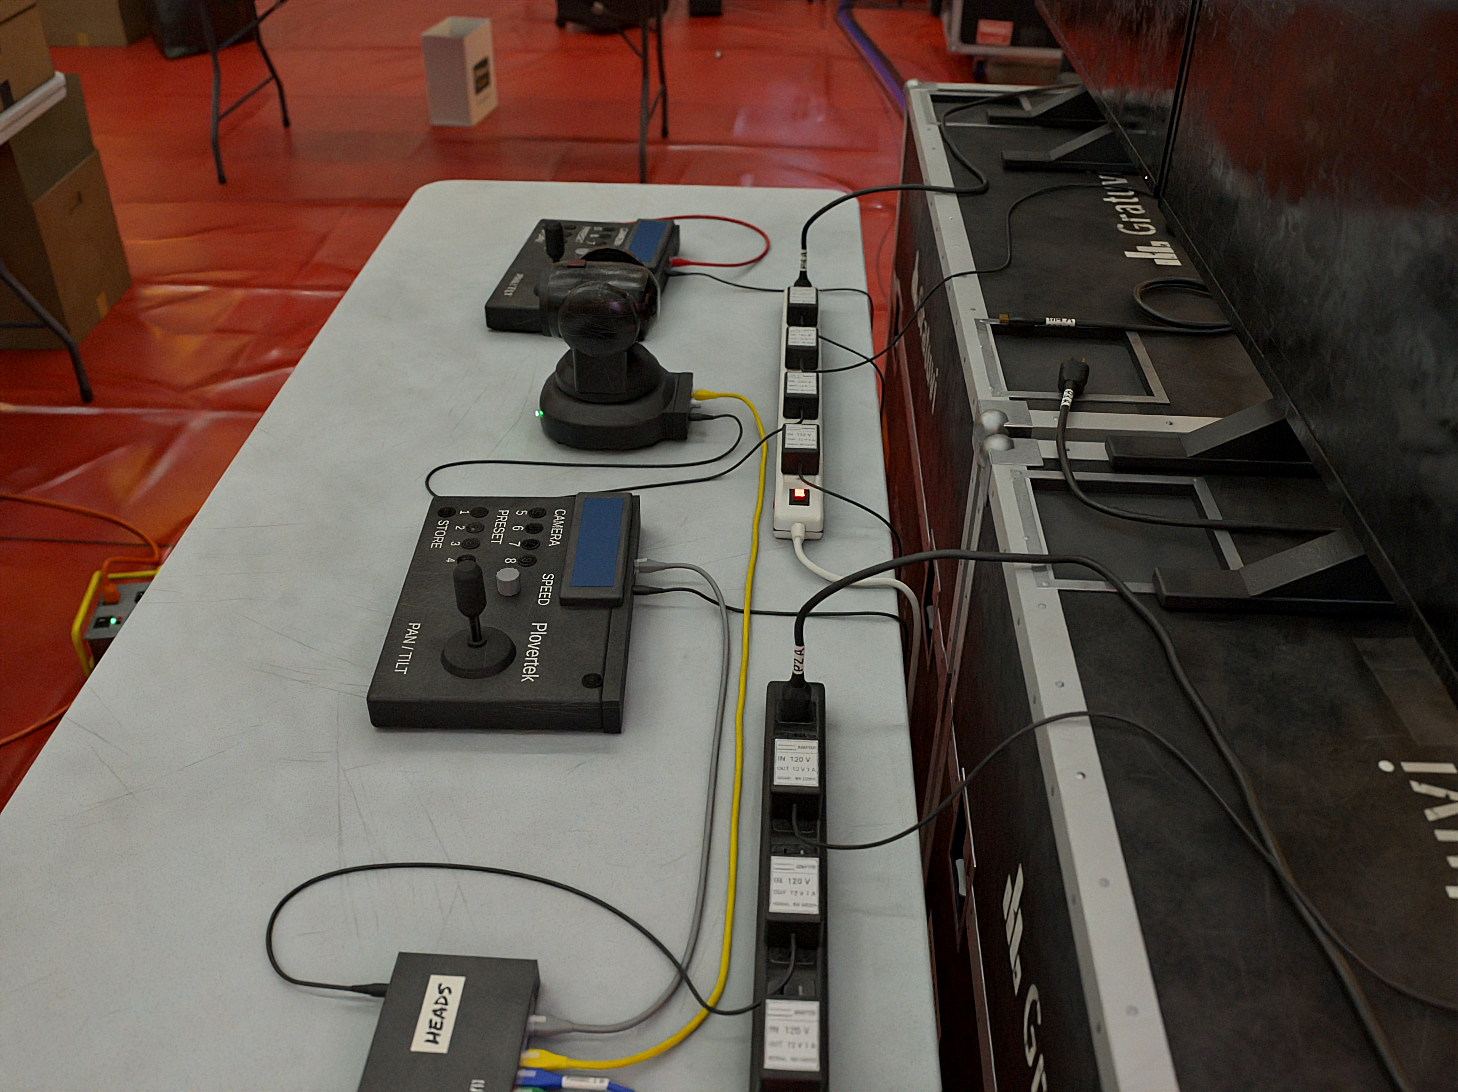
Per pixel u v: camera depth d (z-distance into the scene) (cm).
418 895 99.1
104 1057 87.0
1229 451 112.6
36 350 330.7
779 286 190.7
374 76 533.9
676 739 113.5
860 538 138.7
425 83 525.7
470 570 109.8
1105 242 157.1
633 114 493.8
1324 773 84.3
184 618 126.0
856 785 109.3
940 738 143.7
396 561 134.2
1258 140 111.0
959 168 177.7
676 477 148.0
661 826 105.3
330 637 124.0
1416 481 81.4
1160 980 71.1
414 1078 83.5
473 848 103.1
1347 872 77.4
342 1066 87.0
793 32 598.8
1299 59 102.1
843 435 156.1
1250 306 112.2
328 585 130.7
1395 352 84.8
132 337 337.0
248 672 119.7
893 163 452.5
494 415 158.9
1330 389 95.0
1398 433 84.1
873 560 135.5
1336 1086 65.7
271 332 339.8
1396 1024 68.7
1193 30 129.3
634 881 100.6
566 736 113.6
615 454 151.9
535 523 132.5
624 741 113.2
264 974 92.9
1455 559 76.3
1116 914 74.6
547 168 443.6
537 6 635.3
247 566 133.1
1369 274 89.0
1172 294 145.1
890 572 133.9
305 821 105.0
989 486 115.8
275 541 136.8
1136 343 134.4
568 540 130.4
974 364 130.0
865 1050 88.8
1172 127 137.0
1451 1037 68.0
